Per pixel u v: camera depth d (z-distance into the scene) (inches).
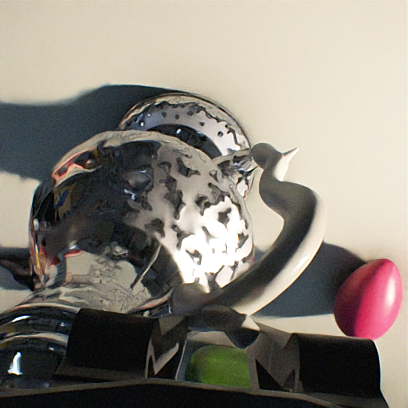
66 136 19.62
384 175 18.39
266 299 9.25
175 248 13.58
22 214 21.00
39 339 10.48
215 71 18.03
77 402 5.41
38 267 14.82
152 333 7.12
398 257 19.32
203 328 9.69
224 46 17.71
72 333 7.02
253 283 9.22
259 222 19.65
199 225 13.92
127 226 13.40
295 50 17.43
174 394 5.38
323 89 17.71
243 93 18.14
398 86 17.34
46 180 14.92
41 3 18.12
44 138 19.78
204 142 18.00
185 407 5.39
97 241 13.21
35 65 18.88
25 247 21.50
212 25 17.54
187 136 17.95
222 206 14.28
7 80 19.22
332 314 20.49
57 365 10.34
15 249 21.60
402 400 21.33
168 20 17.70
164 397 5.38
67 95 19.08
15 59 18.92
